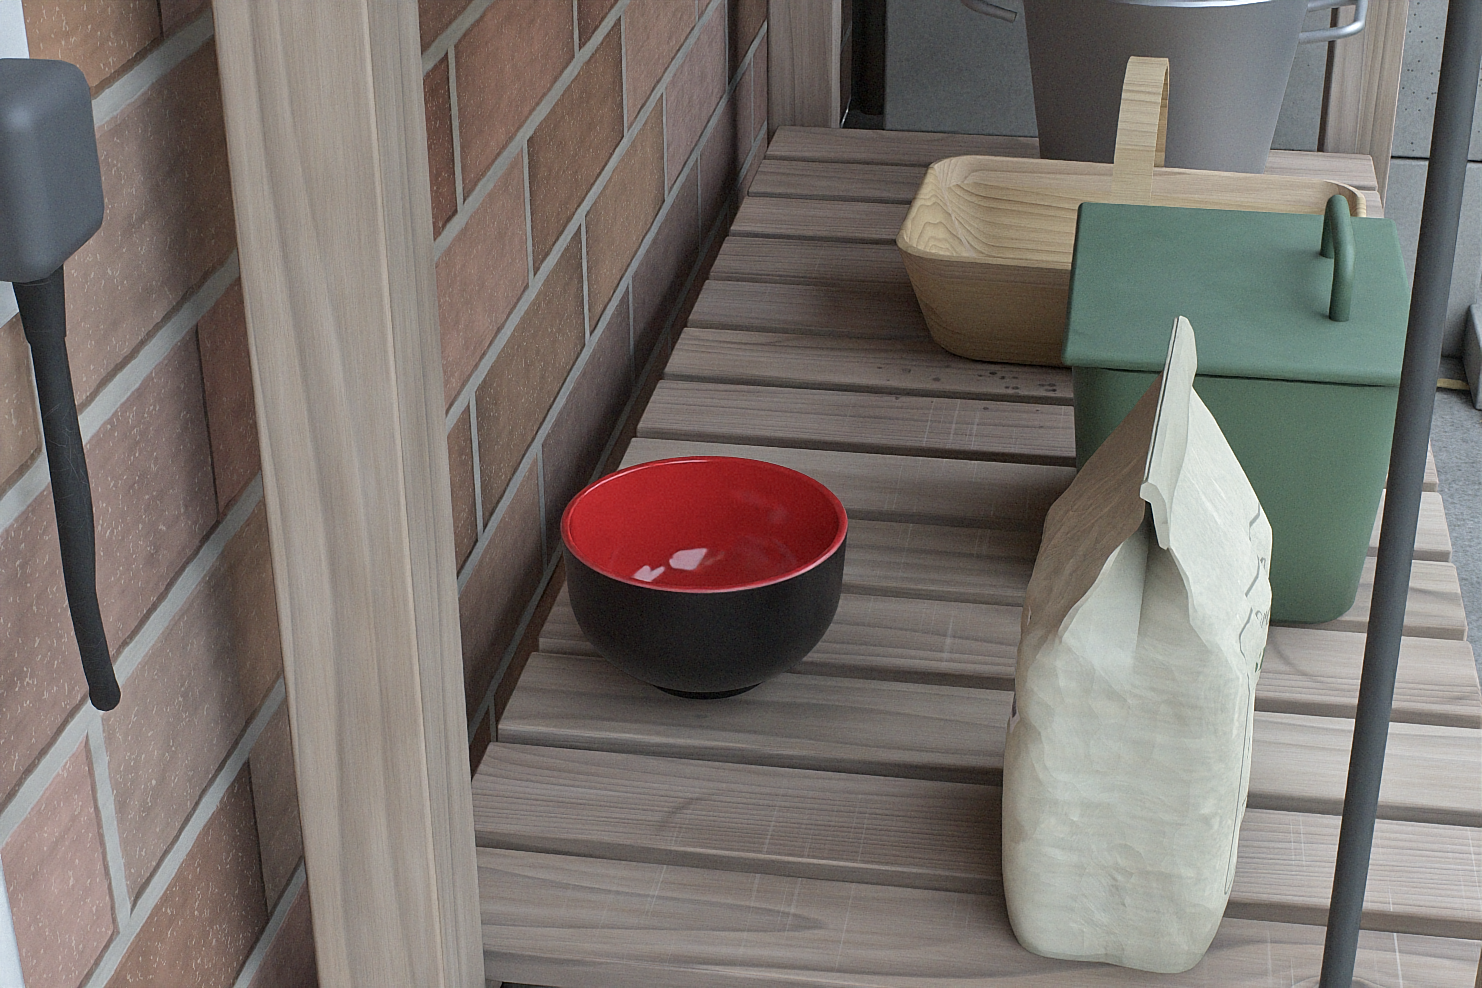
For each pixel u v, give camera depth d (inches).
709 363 55.95
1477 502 69.78
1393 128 68.72
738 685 41.84
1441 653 44.14
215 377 32.14
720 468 44.71
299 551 31.07
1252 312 44.04
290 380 29.93
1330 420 42.50
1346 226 44.14
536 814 39.81
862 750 41.44
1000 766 40.98
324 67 27.94
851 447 52.31
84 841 28.91
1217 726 33.94
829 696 43.00
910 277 55.17
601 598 41.20
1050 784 34.97
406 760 32.32
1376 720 27.90
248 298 29.50
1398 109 75.43
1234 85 61.11
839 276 60.66
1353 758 28.31
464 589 45.67
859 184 66.65
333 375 29.80
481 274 45.28
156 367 30.11
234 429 32.98
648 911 37.45
